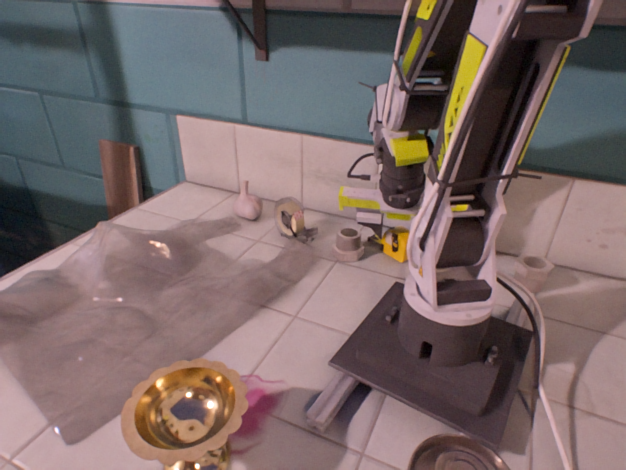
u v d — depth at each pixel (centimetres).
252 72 77.4
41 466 39.4
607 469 40.2
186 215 82.2
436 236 41.0
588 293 63.5
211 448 33.1
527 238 69.7
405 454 41.1
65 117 104.6
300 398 46.4
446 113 36.5
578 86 57.9
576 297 62.6
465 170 41.0
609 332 56.3
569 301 61.7
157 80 87.3
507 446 42.0
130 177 100.5
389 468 39.9
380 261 69.8
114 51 88.4
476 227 42.2
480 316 42.0
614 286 65.1
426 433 43.1
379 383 45.1
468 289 42.3
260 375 49.1
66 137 108.1
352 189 64.5
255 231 77.4
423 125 50.0
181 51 81.6
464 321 41.8
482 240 42.0
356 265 68.7
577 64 56.8
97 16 86.0
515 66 34.5
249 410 44.9
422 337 44.5
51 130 109.4
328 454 41.0
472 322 42.0
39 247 140.2
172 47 82.0
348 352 48.8
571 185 63.1
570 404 46.4
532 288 62.8
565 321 58.0
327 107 74.5
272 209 85.1
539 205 66.4
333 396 44.4
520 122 35.4
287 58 73.3
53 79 100.0
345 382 45.9
